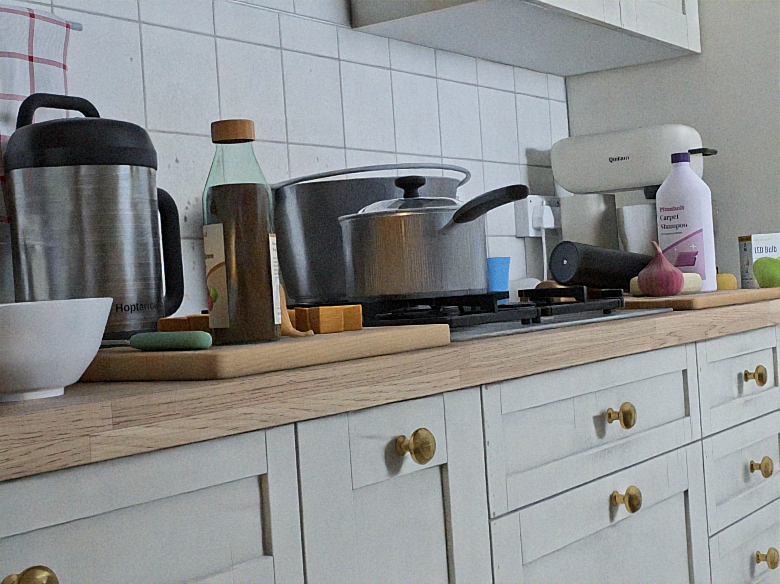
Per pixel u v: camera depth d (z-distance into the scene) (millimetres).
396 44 2193
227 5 1829
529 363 1289
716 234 2386
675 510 1673
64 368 862
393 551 1128
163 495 886
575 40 2314
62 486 811
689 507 1696
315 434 1031
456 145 2342
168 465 891
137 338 1029
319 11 2013
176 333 995
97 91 1612
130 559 867
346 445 1066
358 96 2090
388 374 1078
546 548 1352
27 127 1317
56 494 807
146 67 1687
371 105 2120
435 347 1204
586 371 1456
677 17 2449
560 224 2549
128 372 982
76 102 1402
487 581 1246
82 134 1300
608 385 1503
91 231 1298
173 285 1474
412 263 1369
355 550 1068
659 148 2378
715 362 1827
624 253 2102
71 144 1293
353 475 1072
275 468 987
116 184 1313
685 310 1772
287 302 1907
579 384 1439
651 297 1955
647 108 2624
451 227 1356
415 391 1112
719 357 1820
